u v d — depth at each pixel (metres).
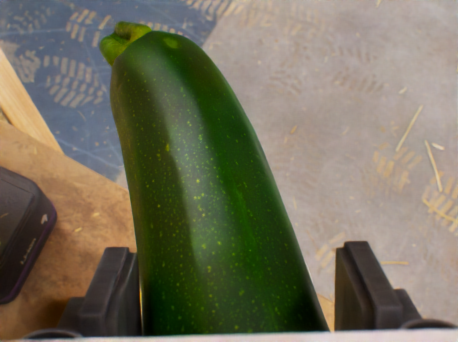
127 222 0.495
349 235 1.368
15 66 1.503
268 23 1.527
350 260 0.165
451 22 1.522
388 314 0.138
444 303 1.320
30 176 0.508
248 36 1.517
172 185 0.180
